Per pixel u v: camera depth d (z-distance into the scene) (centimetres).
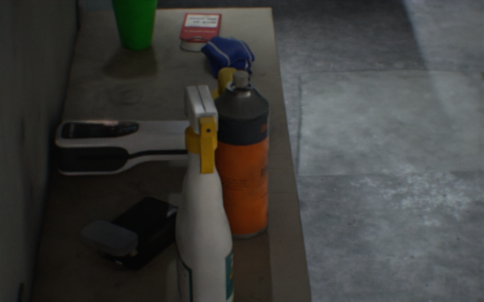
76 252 152.4
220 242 133.7
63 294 145.1
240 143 148.5
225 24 209.1
